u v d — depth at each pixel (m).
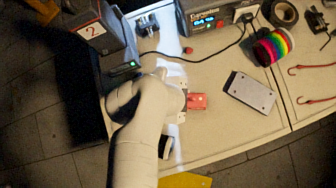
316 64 0.695
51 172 1.507
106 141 1.491
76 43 1.640
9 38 1.778
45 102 1.599
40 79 1.638
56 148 1.530
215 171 1.380
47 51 1.671
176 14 0.783
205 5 0.574
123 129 0.295
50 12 1.699
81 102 1.557
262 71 0.717
